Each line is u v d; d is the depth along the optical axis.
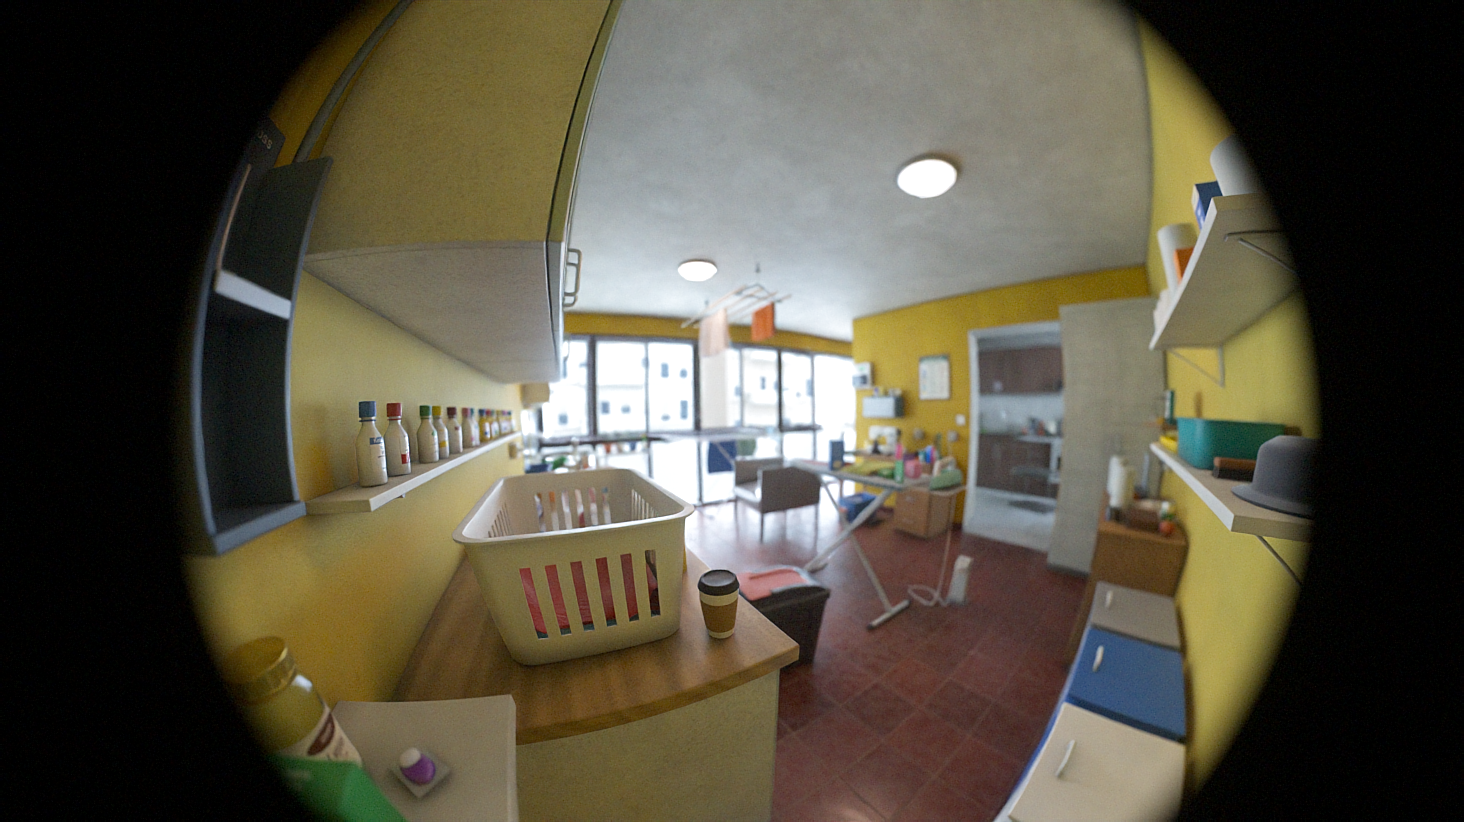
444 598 0.479
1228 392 0.356
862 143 1.078
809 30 0.555
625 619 0.436
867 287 2.946
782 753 0.909
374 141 0.140
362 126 0.125
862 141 1.065
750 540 3.168
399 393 0.408
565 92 0.240
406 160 0.168
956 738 0.824
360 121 0.121
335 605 0.181
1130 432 1.346
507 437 1.086
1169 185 0.453
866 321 3.960
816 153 1.182
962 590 1.748
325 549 0.188
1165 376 1.146
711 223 1.849
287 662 0.063
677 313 3.868
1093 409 1.580
